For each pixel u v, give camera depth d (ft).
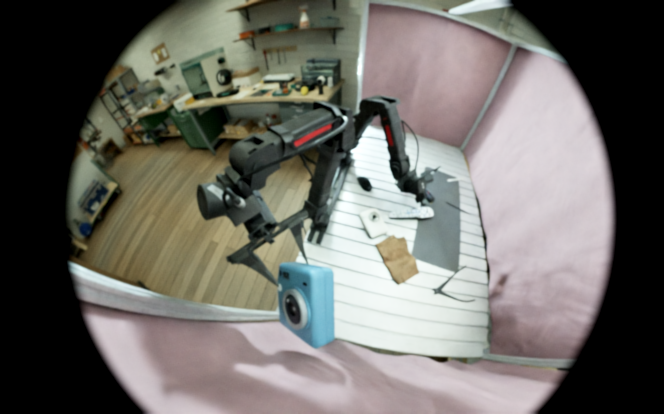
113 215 5.445
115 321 0.211
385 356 1.422
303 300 0.753
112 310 0.228
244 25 3.719
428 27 1.713
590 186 0.643
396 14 1.694
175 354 0.320
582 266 0.652
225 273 4.510
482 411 0.310
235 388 0.310
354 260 2.072
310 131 0.965
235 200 0.595
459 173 2.971
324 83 4.602
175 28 3.255
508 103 1.814
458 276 1.946
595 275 0.512
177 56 4.466
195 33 3.691
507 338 1.249
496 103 2.138
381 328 1.664
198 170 6.882
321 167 1.548
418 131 3.516
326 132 1.172
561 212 0.971
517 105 1.601
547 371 0.538
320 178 1.601
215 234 5.165
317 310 0.730
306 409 0.316
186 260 4.615
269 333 1.067
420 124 3.356
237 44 4.363
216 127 7.208
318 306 0.736
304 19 3.343
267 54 4.755
